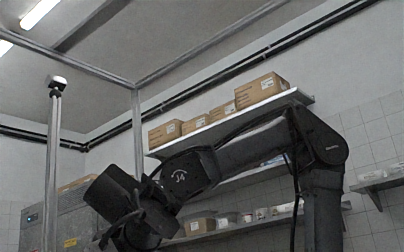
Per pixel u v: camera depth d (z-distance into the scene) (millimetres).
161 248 3499
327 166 613
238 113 3121
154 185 549
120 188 536
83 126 4913
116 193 530
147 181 548
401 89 2670
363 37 2942
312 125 627
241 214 3048
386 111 2700
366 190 2456
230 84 3701
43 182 4454
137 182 545
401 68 2706
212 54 3753
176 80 4130
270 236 3052
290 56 3331
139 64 3761
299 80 3217
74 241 3347
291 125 623
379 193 2605
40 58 3479
